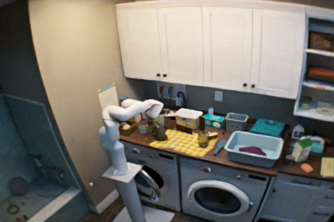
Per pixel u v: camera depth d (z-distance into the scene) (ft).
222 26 5.357
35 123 6.300
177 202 7.528
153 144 6.514
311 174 5.246
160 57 6.554
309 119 6.571
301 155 5.583
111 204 8.284
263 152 5.677
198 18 5.478
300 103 6.184
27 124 6.638
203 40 5.742
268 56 5.247
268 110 7.080
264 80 5.605
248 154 5.253
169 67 6.630
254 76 5.646
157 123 7.371
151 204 8.268
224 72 5.983
